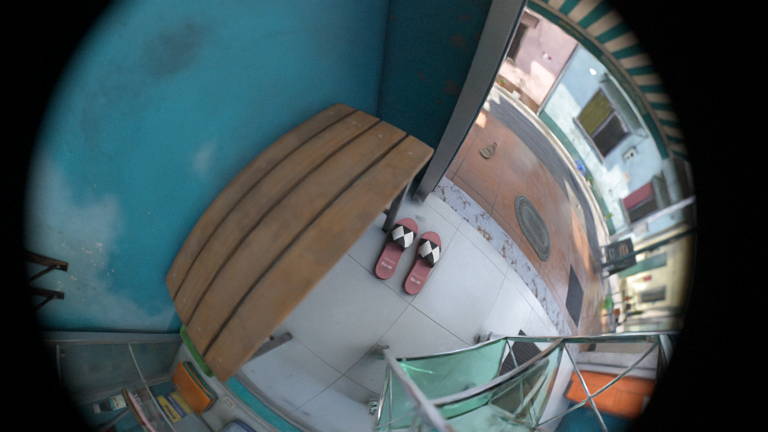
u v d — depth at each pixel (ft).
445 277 2.282
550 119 4.941
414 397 0.570
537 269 2.280
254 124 1.014
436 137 1.914
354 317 2.084
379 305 2.147
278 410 1.374
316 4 0.385
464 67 0.902
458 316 2.070
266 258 0.912
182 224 0.882
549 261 2.334
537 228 2.595
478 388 0.485
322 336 1.972
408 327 2.039
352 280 2.255
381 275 2.198
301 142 1.229
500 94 6.260
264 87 0.825
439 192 2.752
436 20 0.568
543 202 2.957
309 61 0.892
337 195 1.097
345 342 1.956
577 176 4.604
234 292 0.825
